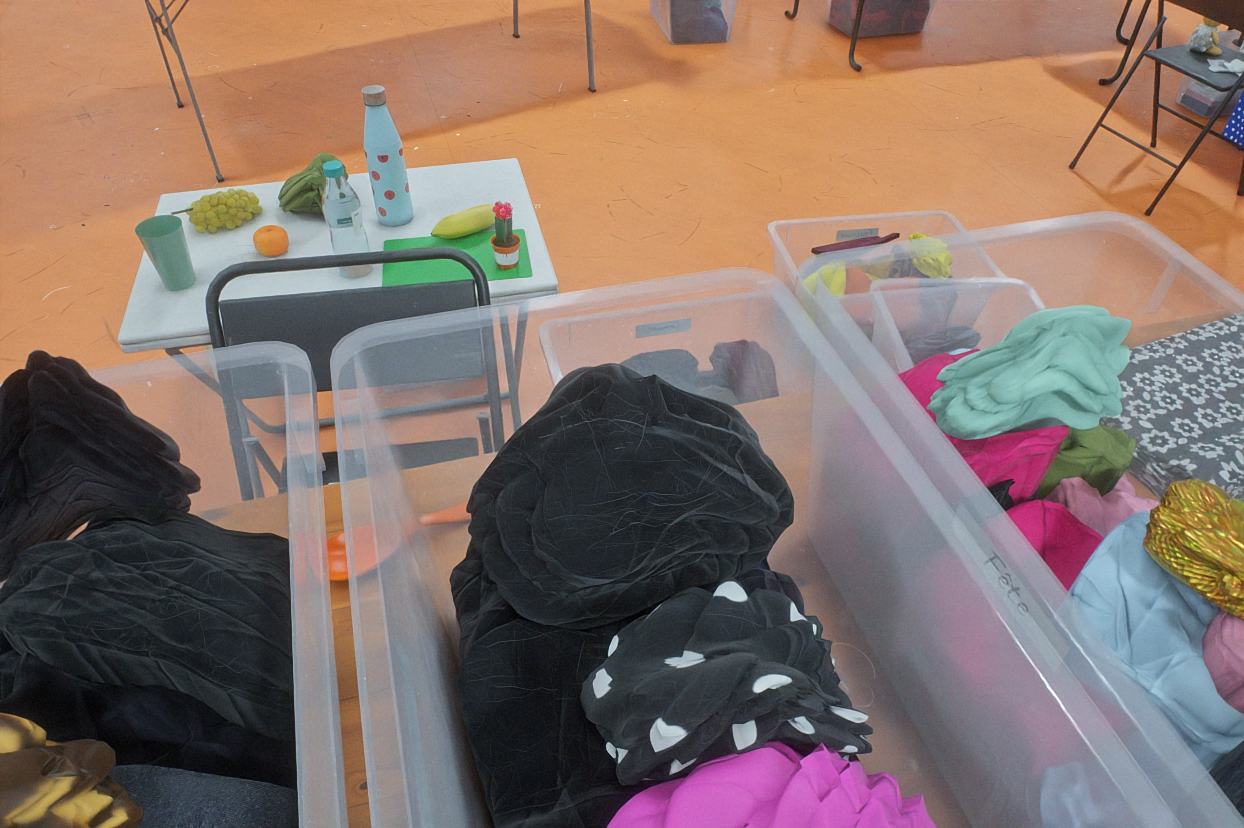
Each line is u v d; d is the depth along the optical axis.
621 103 3.634
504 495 0.557
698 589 0.558
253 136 3.357
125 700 0.574
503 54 4.003
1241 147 3.040
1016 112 3.671
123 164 3.180
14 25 4.222
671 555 0.560
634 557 0.547
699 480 0.543
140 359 2.371
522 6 4.486
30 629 0.526
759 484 0.583
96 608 0.545
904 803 0.452
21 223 2.873
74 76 3.765
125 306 2.545
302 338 1.342
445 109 3.560
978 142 3.449
